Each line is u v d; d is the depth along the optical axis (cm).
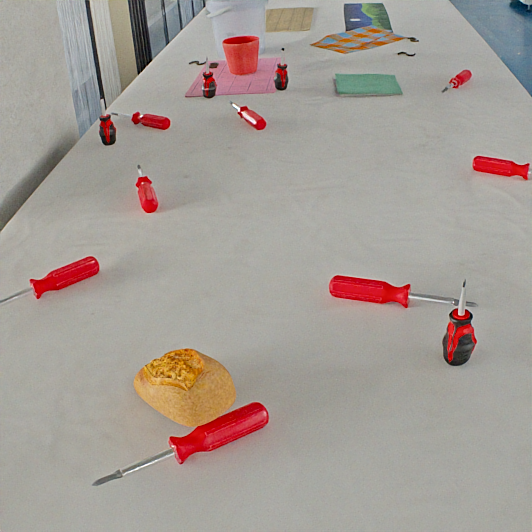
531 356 78.4
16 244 112.8
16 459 70.2
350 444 69.5
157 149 144.2
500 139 136.3
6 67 131.1
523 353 79.1
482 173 122.9
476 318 85.7
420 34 221.4
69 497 65.3
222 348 84.8
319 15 257.2
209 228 111.6
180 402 68.3
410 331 84.6
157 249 107.1
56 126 158.0
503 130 140.5
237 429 69.8
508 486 62.1
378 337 84.1
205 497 64.8
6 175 133.5
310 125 149.1
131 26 276.6
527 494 60.9
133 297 96.0
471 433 68.9
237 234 109.2
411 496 62.6
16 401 78.6
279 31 234.3
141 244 108.9
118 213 119.5
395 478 64.8
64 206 123.8
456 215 109.3
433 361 79.4
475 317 85.9
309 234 107.4
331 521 61.2
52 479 67.5
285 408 74.8
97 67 263.0
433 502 61.6
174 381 69.4
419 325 85.5
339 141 139.7
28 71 141.4
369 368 79.4
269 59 200.1
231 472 67.5
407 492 63.1
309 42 217.6
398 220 109.2
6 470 68.8
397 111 153.8
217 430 68.9
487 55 194.7
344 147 136.8
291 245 105.1
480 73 178.6
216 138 146.4
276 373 80.1
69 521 62.6
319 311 89.9
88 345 87.2
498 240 102.0
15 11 133.0
